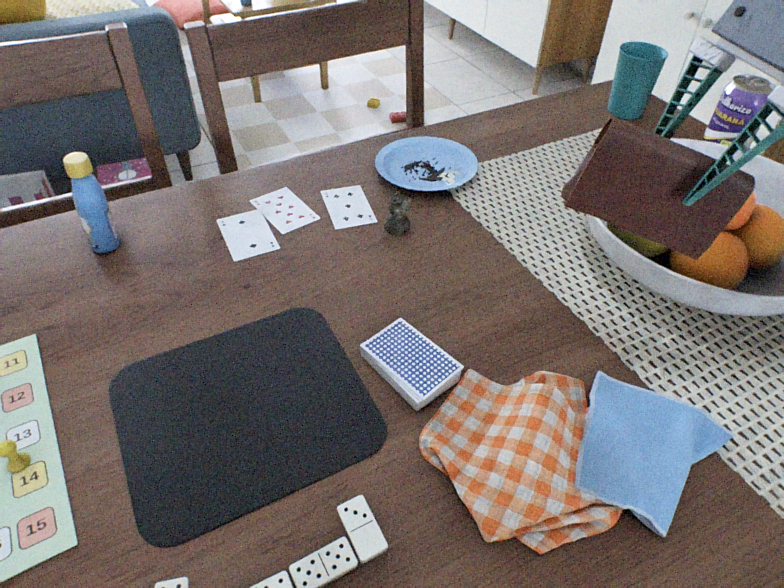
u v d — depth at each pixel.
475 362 0.582
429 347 0.572
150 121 0.935
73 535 0.447
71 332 0.601
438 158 0.863
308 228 0.736
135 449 0.503
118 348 0.587
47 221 0.735
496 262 0.695
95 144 1.856
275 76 2.807
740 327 0.623
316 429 0.521
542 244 0.720
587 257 0.705
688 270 0.604
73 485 0.479
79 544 0.445
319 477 0.488
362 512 0.460
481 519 0.451
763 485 0.491
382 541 0.444
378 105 2.600
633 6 2.154
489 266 0.690
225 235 0.721
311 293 0.650
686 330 0.618
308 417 0.530
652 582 0.433
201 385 0.554
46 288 0.647
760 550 0.453
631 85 0.922
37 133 1.751
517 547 0.451
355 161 0.855
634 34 2.190
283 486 0.481
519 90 2.764
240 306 0.633
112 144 1.882
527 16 2.553
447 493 0.481
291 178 0.818
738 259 0.586
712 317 0.633
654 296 0.658
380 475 0.491
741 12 0.367
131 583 0.425
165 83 1.841
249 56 0.915
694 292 0.545
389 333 0.585
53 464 0.490
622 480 0.473
